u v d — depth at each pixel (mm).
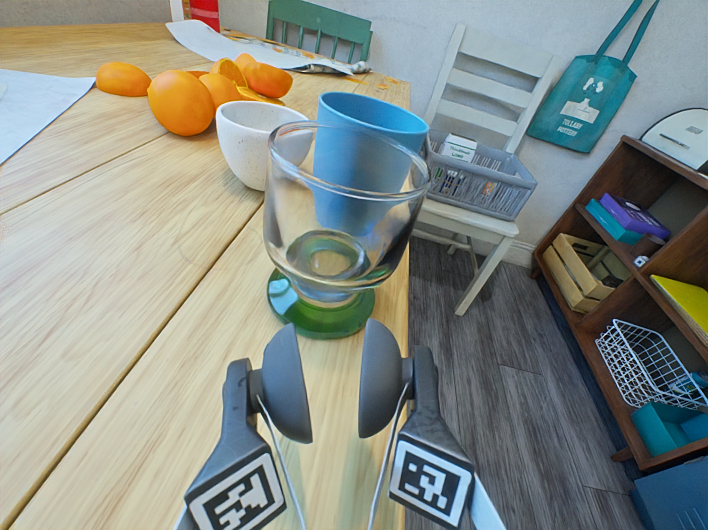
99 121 343
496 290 1502
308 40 1191
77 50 513
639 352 1207
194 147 350
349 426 161
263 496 73
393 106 252
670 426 959
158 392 151
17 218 211
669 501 753
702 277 998
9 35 493
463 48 1092
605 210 1279
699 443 728
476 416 972
